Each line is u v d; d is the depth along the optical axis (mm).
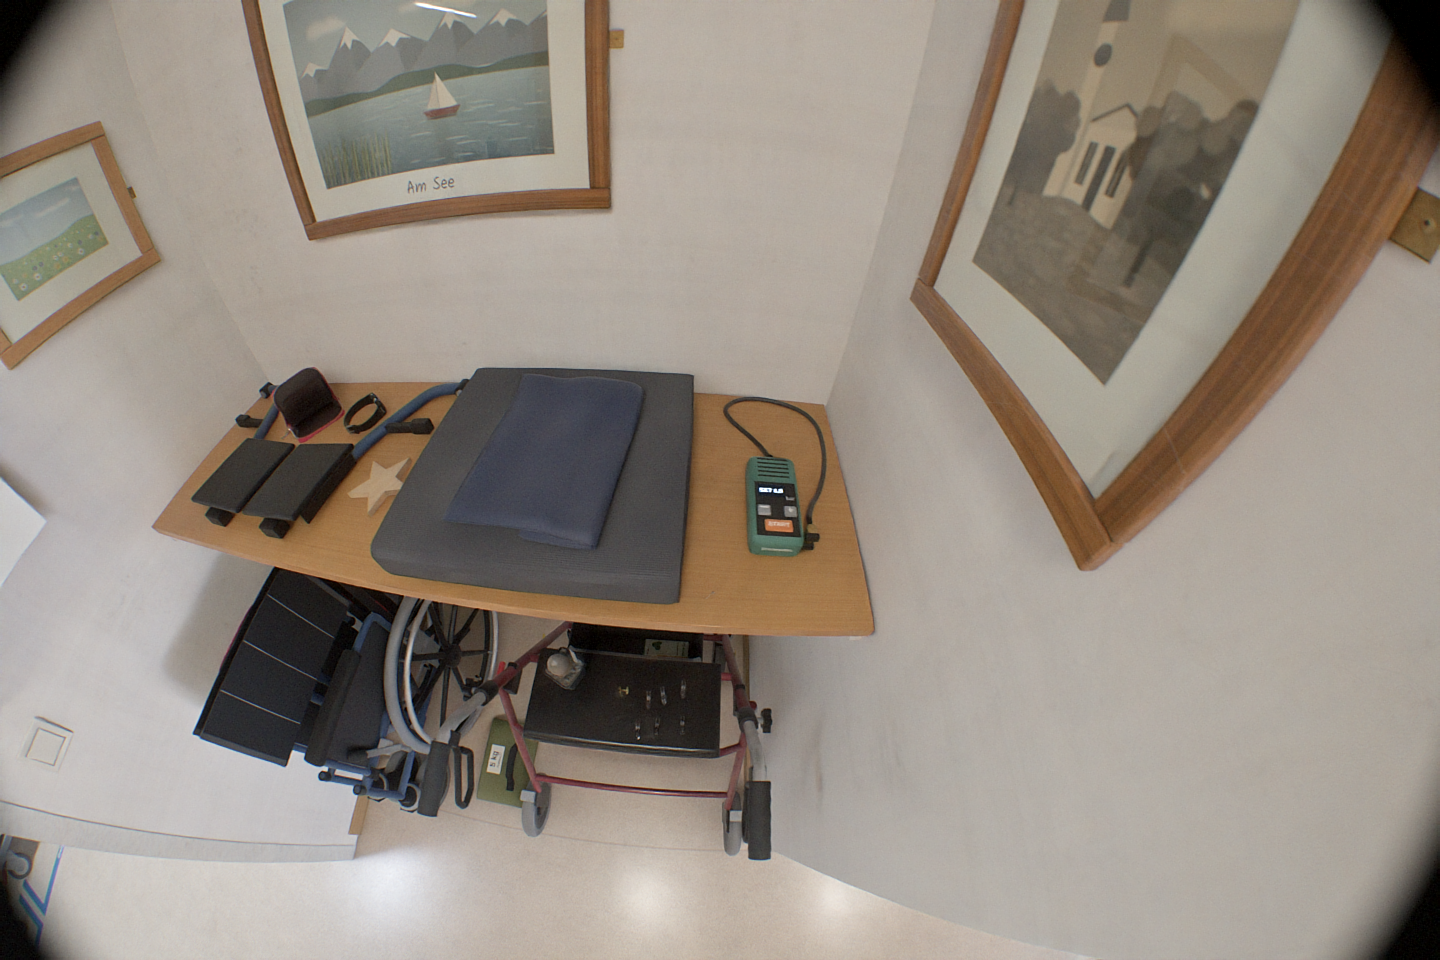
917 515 413
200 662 506
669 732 769
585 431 539
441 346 674
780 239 543
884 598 470
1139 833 115
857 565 534
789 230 533
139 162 259
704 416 710
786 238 542
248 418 595
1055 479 210
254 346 628
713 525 560
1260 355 86
